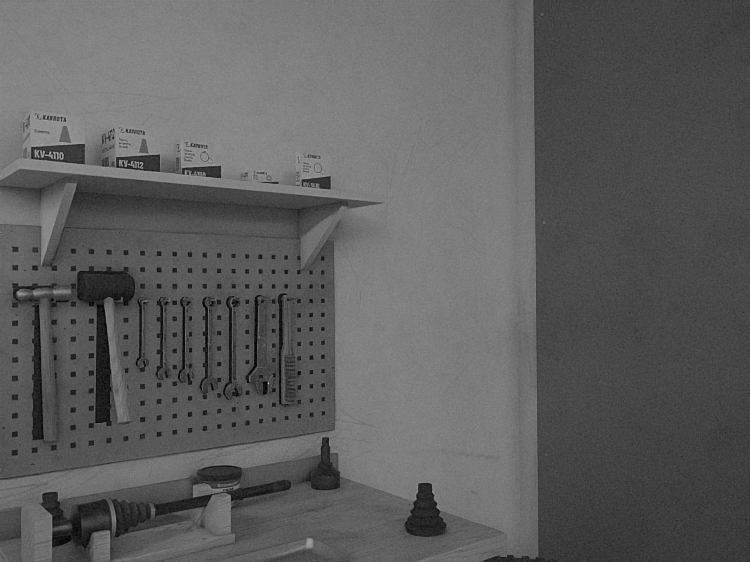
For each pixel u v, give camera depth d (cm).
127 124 165.3
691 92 195.5
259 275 183.9
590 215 220.5
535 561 215.5
